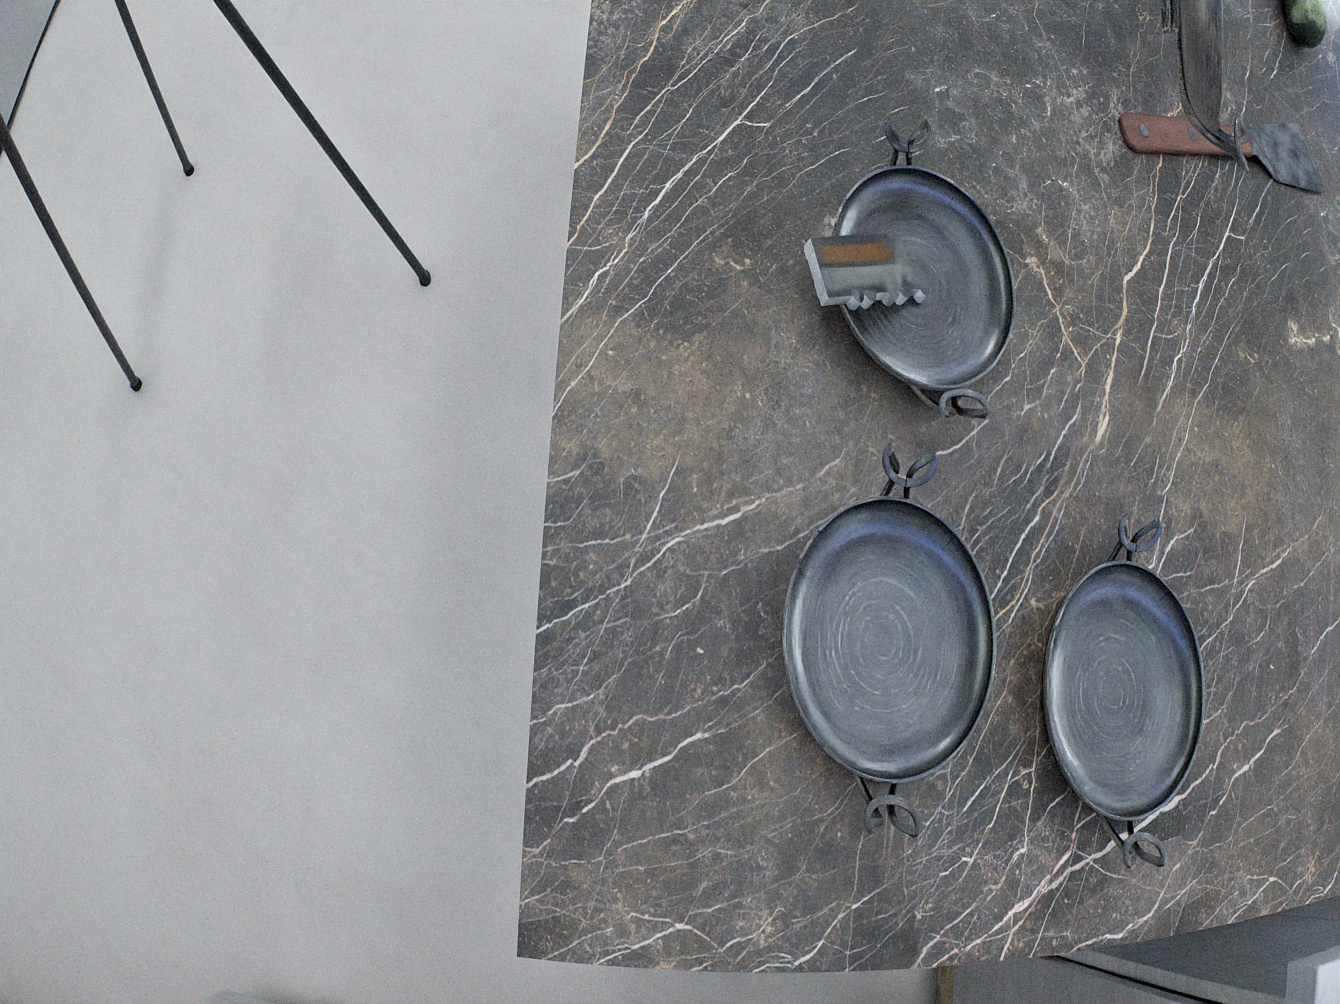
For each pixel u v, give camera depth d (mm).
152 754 1271
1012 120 633
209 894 1222
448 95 1605
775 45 635
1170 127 638
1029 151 627
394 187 1547
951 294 574
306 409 1432
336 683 1322
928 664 509
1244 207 636
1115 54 666
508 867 1268
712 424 554
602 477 542
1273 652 533
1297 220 640
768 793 499
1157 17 687
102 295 1472
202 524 1373
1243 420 580
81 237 1503
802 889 486
